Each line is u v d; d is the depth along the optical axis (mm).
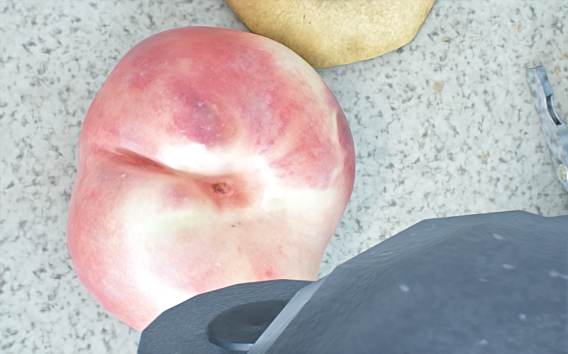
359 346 71
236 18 528
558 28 575
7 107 499
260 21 521
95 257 453
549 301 70
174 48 456
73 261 474
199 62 450
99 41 510
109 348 514
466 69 562
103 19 510
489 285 71
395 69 551
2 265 500
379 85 549
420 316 71
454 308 70
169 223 445
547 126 568
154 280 448
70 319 509
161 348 131
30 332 504
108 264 450
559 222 77
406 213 554
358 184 547
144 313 456
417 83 554
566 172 565
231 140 443
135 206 445
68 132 507
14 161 500
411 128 554
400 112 552
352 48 534
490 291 71
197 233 446
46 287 506
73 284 509
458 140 561
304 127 454
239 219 452
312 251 464
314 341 74
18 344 503
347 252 546
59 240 507
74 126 508
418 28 544
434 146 558
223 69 450
